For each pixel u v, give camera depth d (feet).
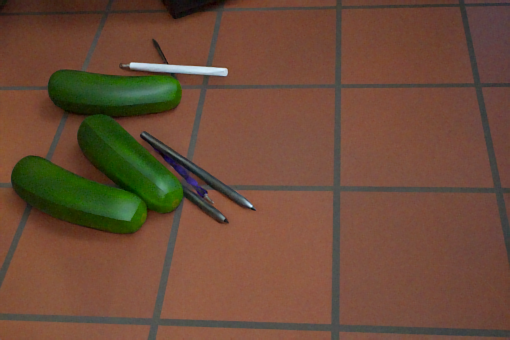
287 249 2.105
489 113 2.434
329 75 2.643
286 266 2.063
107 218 2.117
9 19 3.081
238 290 2.020
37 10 3.112
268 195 2.258
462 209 2.155
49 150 2.486
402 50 2.710
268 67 2.706
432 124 2.419
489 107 2.454
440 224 2.123
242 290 2.019
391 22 2.839
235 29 2.893
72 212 2.142
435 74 2.598
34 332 1.979
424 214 2.154
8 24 3.055
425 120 2.436
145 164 2.201
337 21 2.874
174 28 2.933
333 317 1.934
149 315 1.987
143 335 1.944
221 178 2.326
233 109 2.556
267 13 2.953
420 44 2.727
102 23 3.002
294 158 2.362
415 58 2.671
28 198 2.213
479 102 2.476
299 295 1.992
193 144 2.448
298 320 1.937
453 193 2.202
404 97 2.525
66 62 2.833
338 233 2.131
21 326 1.996
